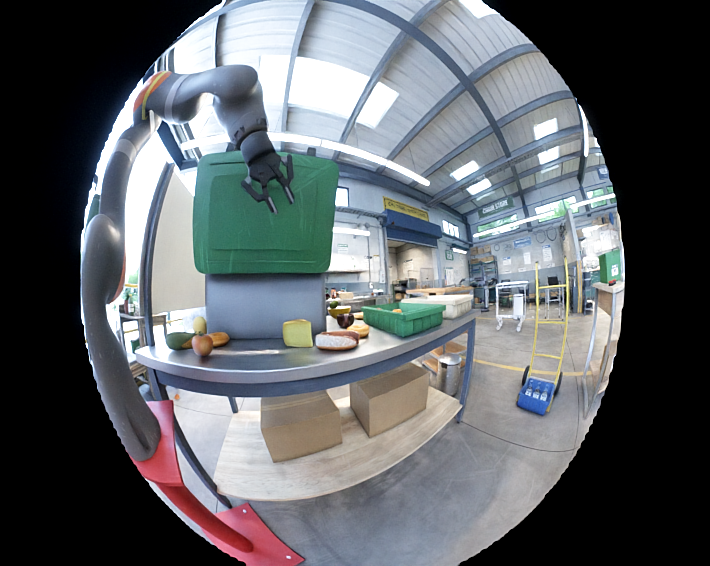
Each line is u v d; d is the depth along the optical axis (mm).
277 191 473
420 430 677
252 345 473
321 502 336
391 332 623
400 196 4592
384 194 4307
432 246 4786
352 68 1316
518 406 533
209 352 309
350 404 1015
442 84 1310
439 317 629
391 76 1418
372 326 779
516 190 3375
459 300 695
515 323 2260
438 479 379
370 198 4072
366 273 3716
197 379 224
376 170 4039
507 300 3852
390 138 2872
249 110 175
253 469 355
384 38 745
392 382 852
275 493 267
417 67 1148
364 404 770
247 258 489
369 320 782
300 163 478
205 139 1081
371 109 2238
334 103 2077
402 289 6660
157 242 265
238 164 381
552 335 988
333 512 279
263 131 223
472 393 1017
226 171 367
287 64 1103
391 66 1231
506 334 1957
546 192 2183
